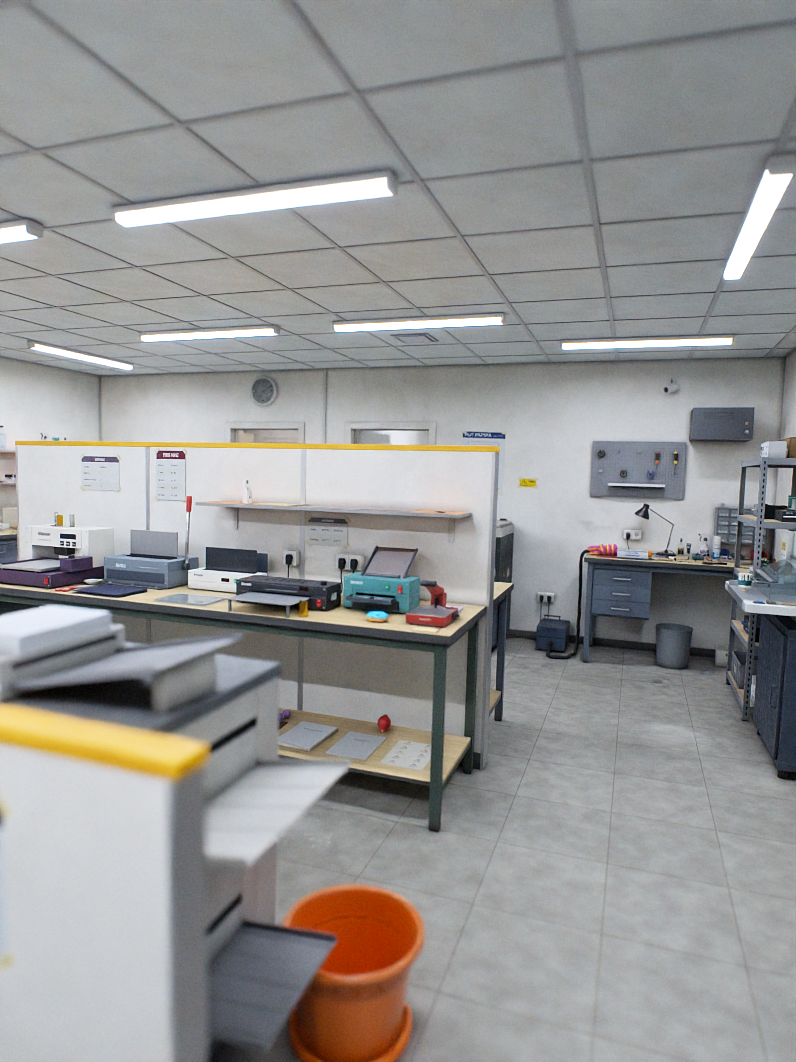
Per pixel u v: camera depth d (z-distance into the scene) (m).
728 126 2.014
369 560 3.424
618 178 2.394
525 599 6.485
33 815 1.115
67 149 2.279
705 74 1.758
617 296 3.939
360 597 3.244
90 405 7.852
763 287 3.657
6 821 1.137
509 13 1.550
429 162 2.317
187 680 1.554
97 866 1.076
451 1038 1.828
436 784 2.889
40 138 2.204
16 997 1.163
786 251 3.079
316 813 3.039
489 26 1.598
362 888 2.013
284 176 2.458
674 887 2.546
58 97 1.953
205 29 1.635
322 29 1.626
